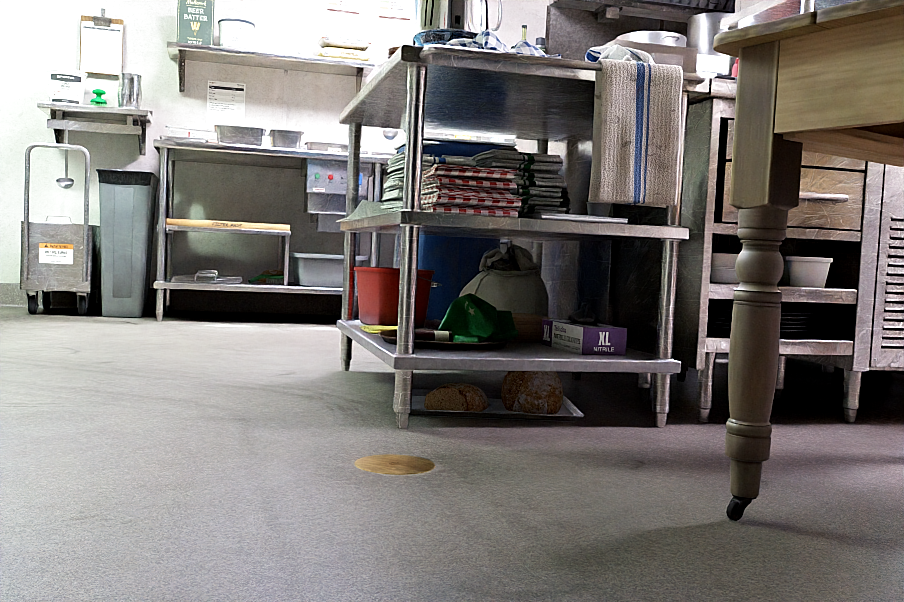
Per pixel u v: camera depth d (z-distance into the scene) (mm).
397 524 1321
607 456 1852
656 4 5684
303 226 5372
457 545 1238
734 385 1409
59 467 1557
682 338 2273
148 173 4559
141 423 1965
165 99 5127
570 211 2977
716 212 2265
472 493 1513
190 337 3802
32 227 4454
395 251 3434
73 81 4785
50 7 4943
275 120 5289
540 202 2398
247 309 5313
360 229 2676
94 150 5050
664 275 2184
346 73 5307
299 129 5328
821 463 1881
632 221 2571
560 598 1062
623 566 1184
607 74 1975
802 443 2090
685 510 1470
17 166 4955
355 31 5372
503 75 2048
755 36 1336
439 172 2070
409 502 1441
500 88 2207
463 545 1239
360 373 2932
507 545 1248
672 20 5875
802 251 2569
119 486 1455
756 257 1383
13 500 1351
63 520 1267
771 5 2989
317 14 5309
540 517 1391
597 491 1565
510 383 2337
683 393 2820
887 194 2313
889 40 1198
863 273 2309
